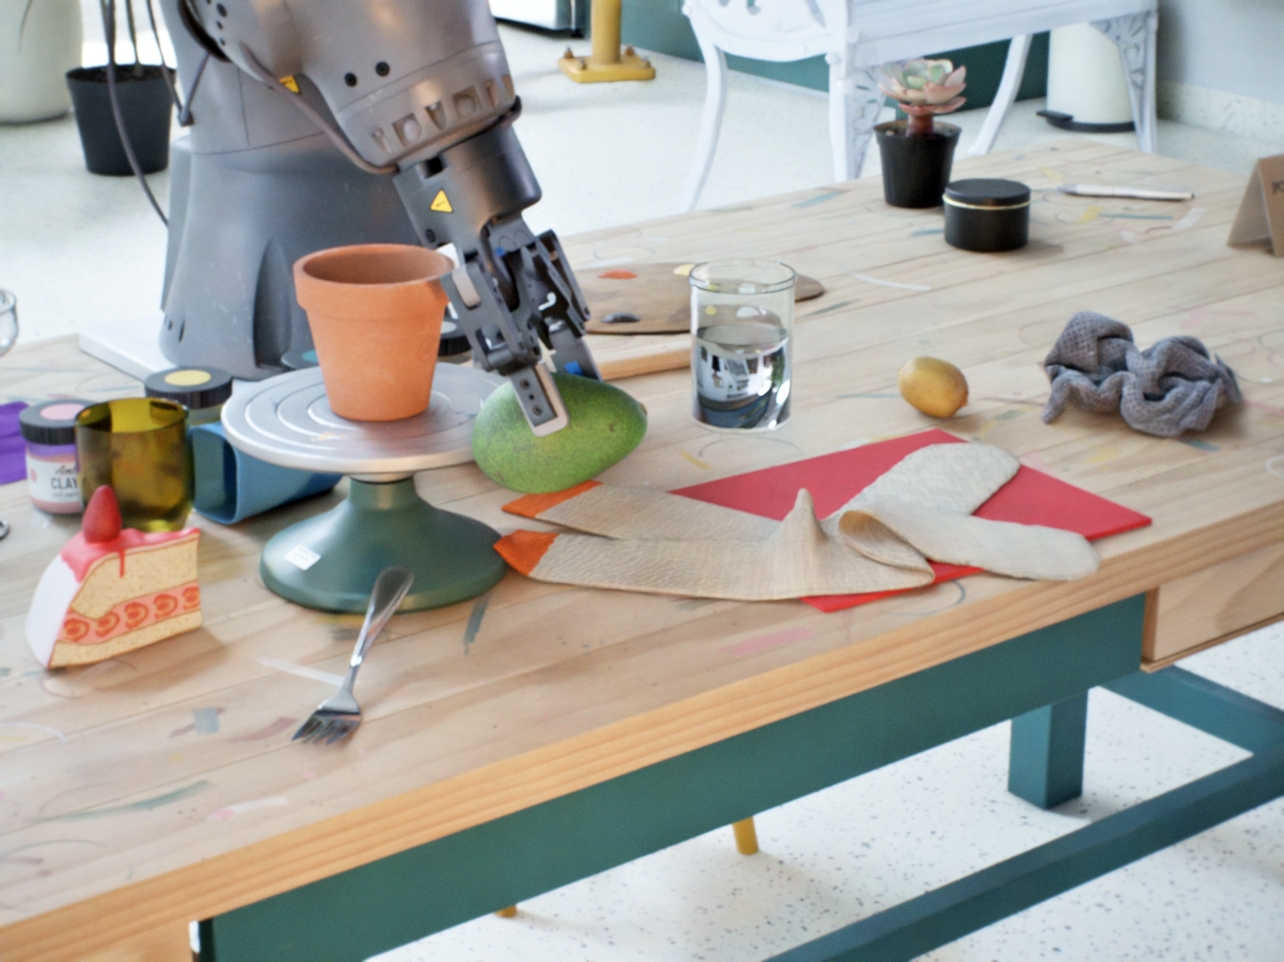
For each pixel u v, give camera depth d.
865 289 2.365
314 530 1.712
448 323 2.026
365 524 1.691
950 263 2.448
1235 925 2.815
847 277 2.403
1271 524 1.856
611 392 1.506
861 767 1.744
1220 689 2.881
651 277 2.388
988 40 5.392
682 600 1.683
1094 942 2.783
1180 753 3.211
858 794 3.110
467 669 1.582
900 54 5.211
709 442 1.972
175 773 1.450
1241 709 2.841
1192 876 2.918
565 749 1.493
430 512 1.714
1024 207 2.482
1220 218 2.609
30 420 1.809
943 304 2.320
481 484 1.886
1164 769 3.170
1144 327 2.254
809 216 2.615
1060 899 2.871
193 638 1.626
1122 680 2.975
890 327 2.254
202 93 2.039
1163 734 3.262
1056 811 3.067
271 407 1.694
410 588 1.660
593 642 1.620
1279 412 2.038
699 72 7.194
